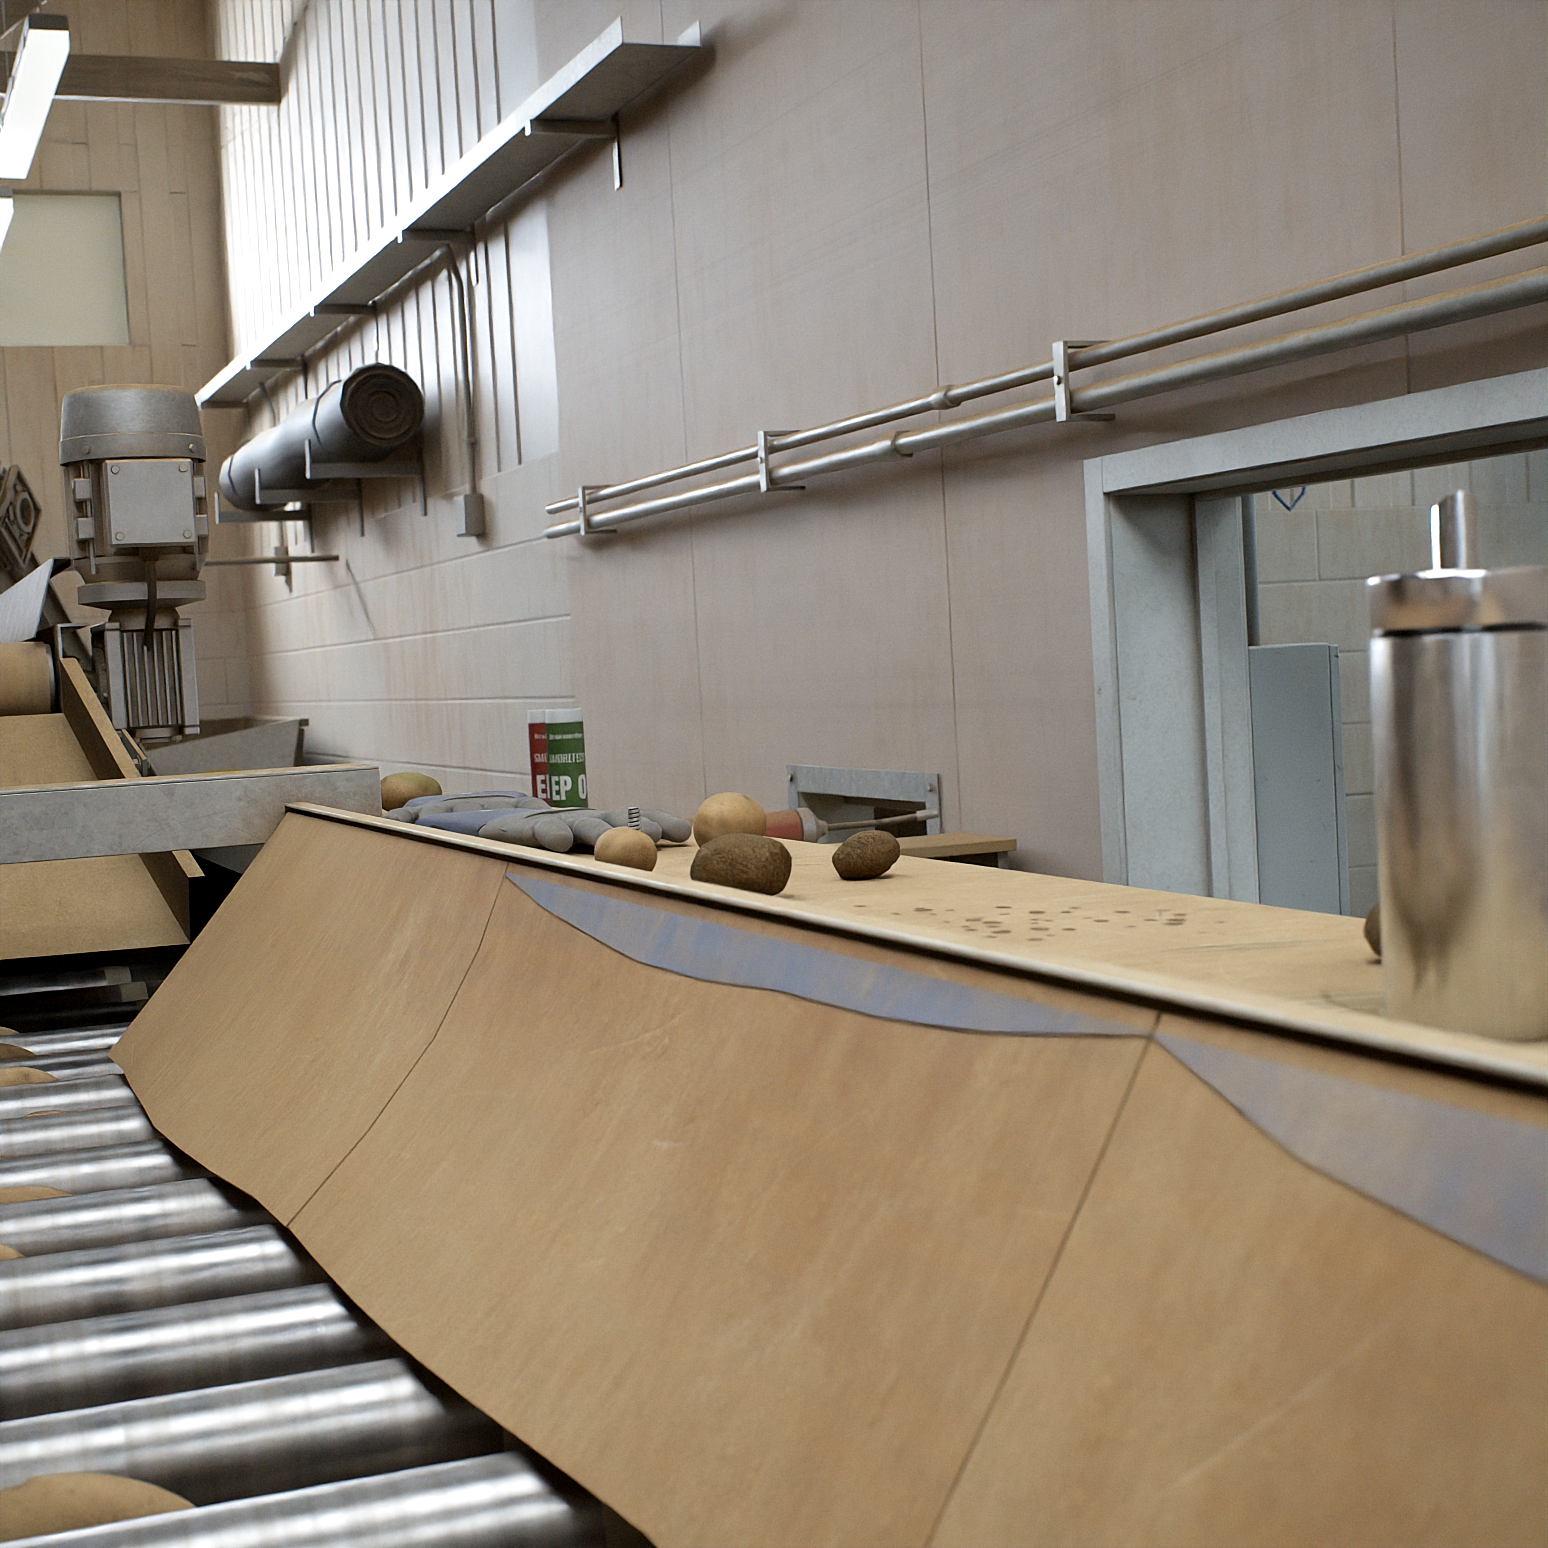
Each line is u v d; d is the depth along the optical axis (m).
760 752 4.577
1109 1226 0.636
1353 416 2.711
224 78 8.563
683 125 4.734
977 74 3.541
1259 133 2.868
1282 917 1.078
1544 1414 0.472
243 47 9.300
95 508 2.364
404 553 7.300
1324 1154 0.568
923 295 3.766
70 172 9.924
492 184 5.691
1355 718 6.553
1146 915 1.114
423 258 6.645
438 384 6.762
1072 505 3.362
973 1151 0.722
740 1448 0.765
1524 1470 0.470
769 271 4.363
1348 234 2.716
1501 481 6.717
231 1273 1.285
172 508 2.319
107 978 2.570
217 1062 1.584
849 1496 0.689
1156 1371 0.587
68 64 8.361
